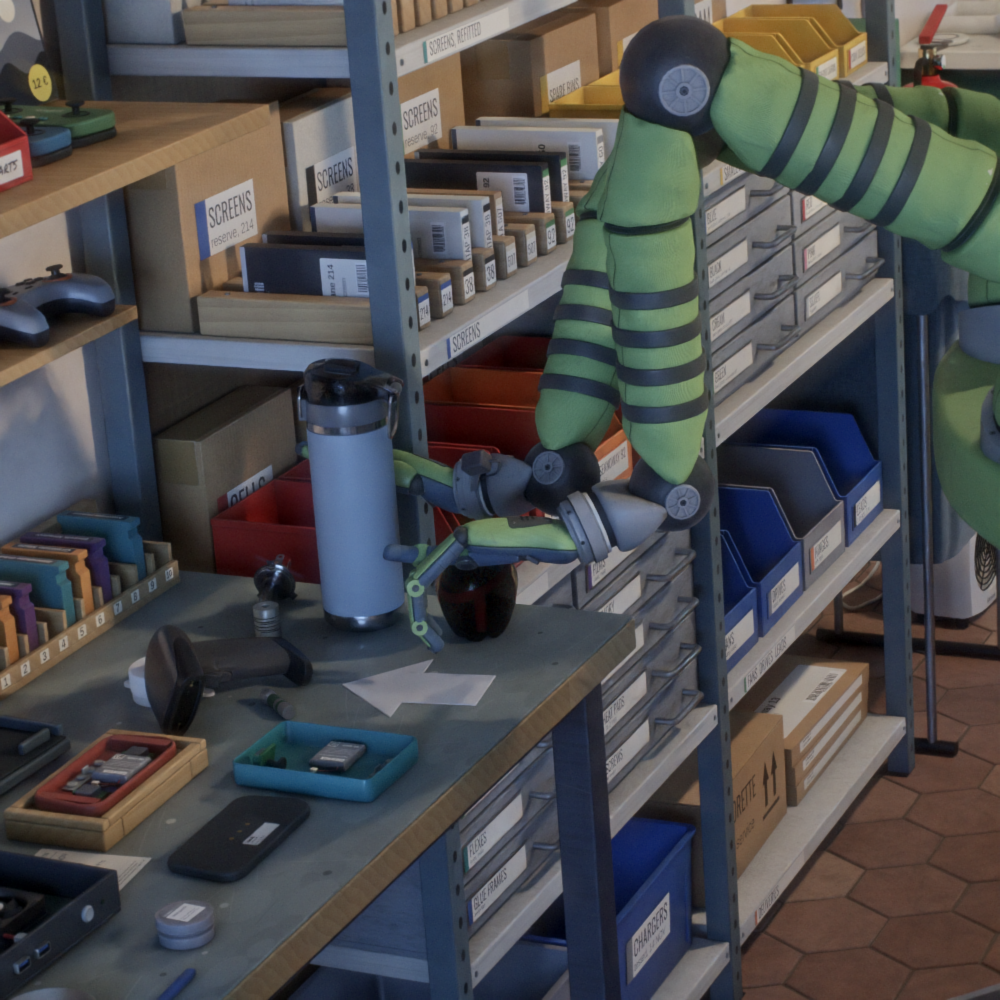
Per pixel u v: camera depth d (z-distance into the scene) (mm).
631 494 2570
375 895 2289
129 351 2979
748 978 3927
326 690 2621
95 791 2369
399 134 2780
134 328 2985
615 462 3414
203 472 3050
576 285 2781
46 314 2796
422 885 3023
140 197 2966
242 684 2650
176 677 2508
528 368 3504
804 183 2453
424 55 2819
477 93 3651
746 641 3853
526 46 3599
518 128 3388
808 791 4245
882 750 4381
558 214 3237
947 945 3975
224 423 3096
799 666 4469
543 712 2564
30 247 2894
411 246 2952
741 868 3999
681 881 3741
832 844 4301
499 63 3623
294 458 3227
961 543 4559
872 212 2463
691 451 2542
